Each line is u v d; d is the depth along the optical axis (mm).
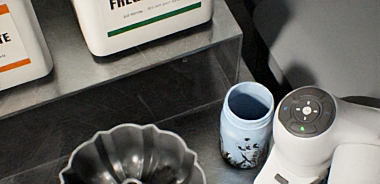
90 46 1053
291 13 1302
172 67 1316
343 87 1201
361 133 753
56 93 1044
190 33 1108
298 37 1270
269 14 1324
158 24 1055
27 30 942
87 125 1243
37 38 971
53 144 1222
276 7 1325
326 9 1301
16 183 1185
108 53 1065
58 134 1233
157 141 1157
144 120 1248
